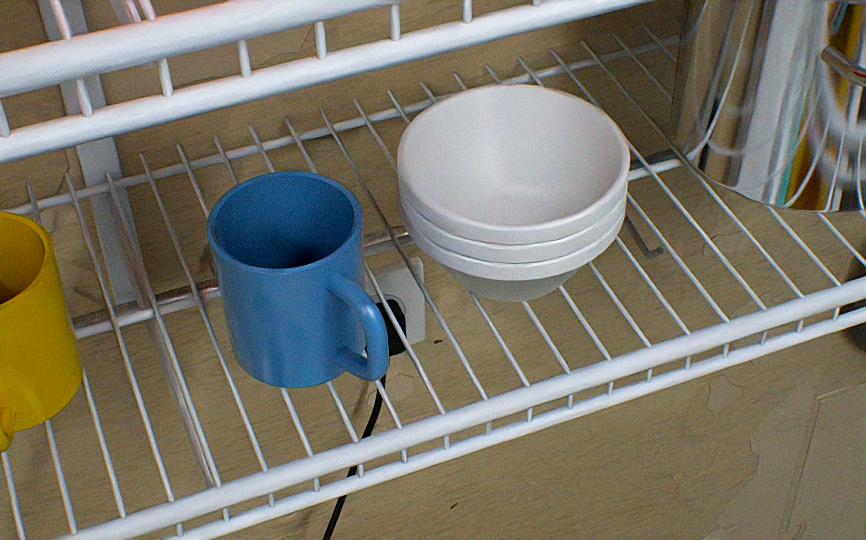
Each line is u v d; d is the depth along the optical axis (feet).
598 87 3.209
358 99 2.963
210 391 3.376
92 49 1.241
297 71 1.348
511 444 4.000
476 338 3.630
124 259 2.828
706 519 4.719
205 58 2.746
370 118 2.924
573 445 4.124
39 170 2.771
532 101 2.512
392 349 3.348
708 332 2.420
